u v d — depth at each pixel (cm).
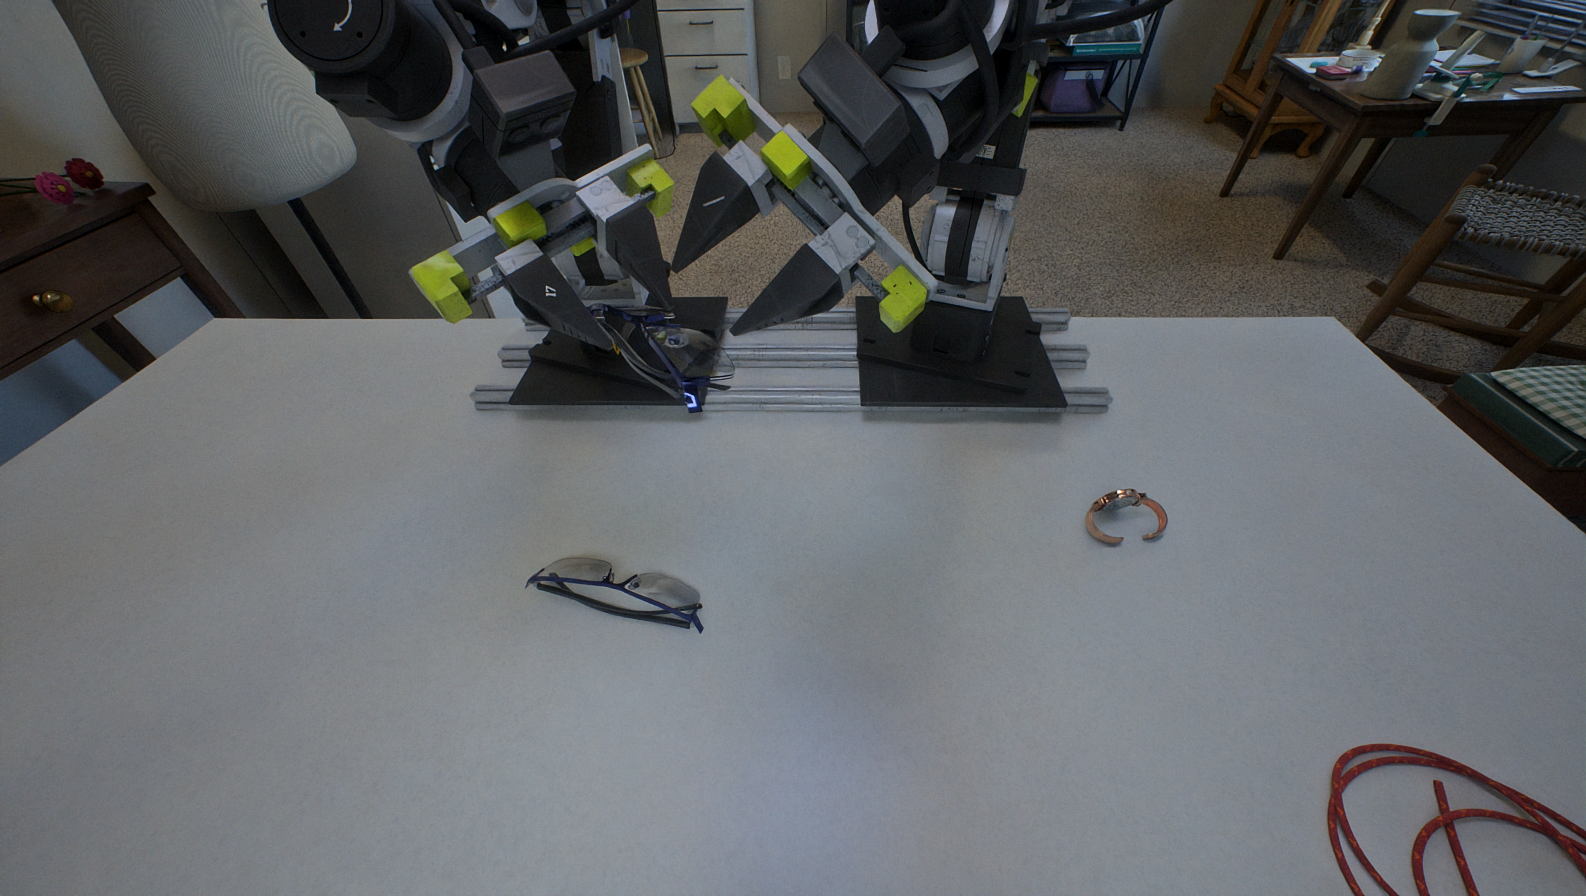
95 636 48.3
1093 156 312.7
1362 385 65.5
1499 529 51.9
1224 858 35.8
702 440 62.1
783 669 44.7
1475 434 137.4
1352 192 265.3
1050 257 238.4
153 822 38.9
